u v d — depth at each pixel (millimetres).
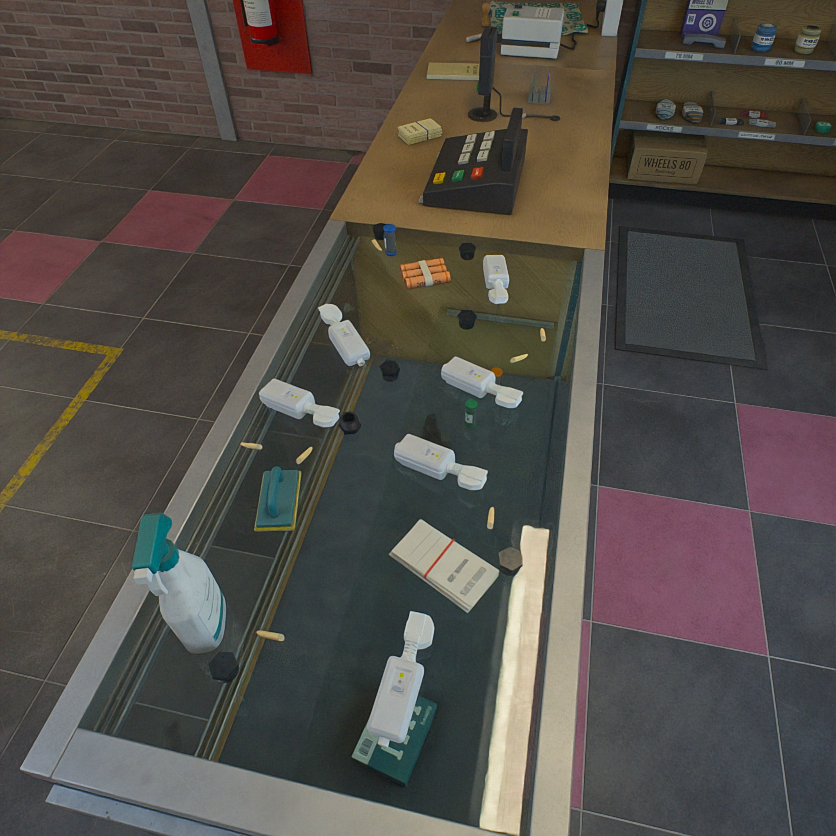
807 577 1999
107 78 3823
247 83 3659
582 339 1323
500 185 1571
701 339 2705
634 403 2482
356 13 3263
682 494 2206
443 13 3181
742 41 2916
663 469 2276
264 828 769
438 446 1095
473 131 1927
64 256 3161
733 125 3071
